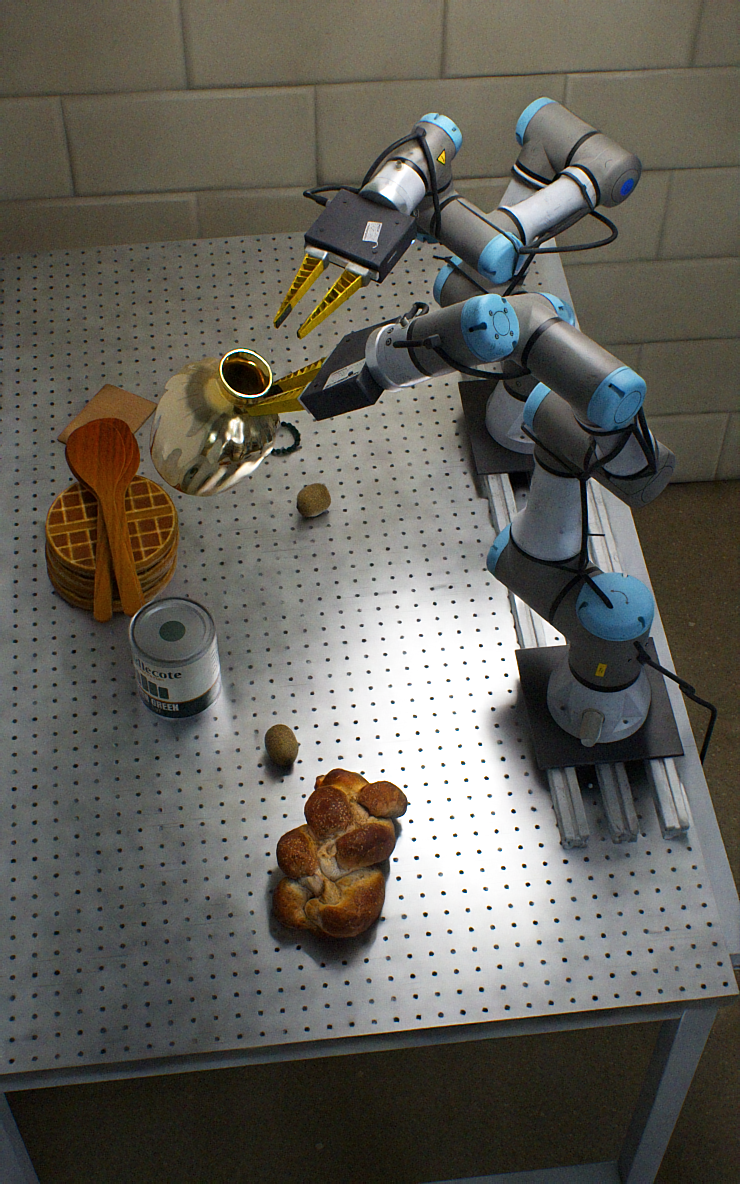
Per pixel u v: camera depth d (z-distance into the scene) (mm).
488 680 2265
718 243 3133
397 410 2566
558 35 2767
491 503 2438
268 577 2370
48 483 2473
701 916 2056
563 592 2072
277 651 2293
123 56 2736
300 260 2769
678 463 3589
